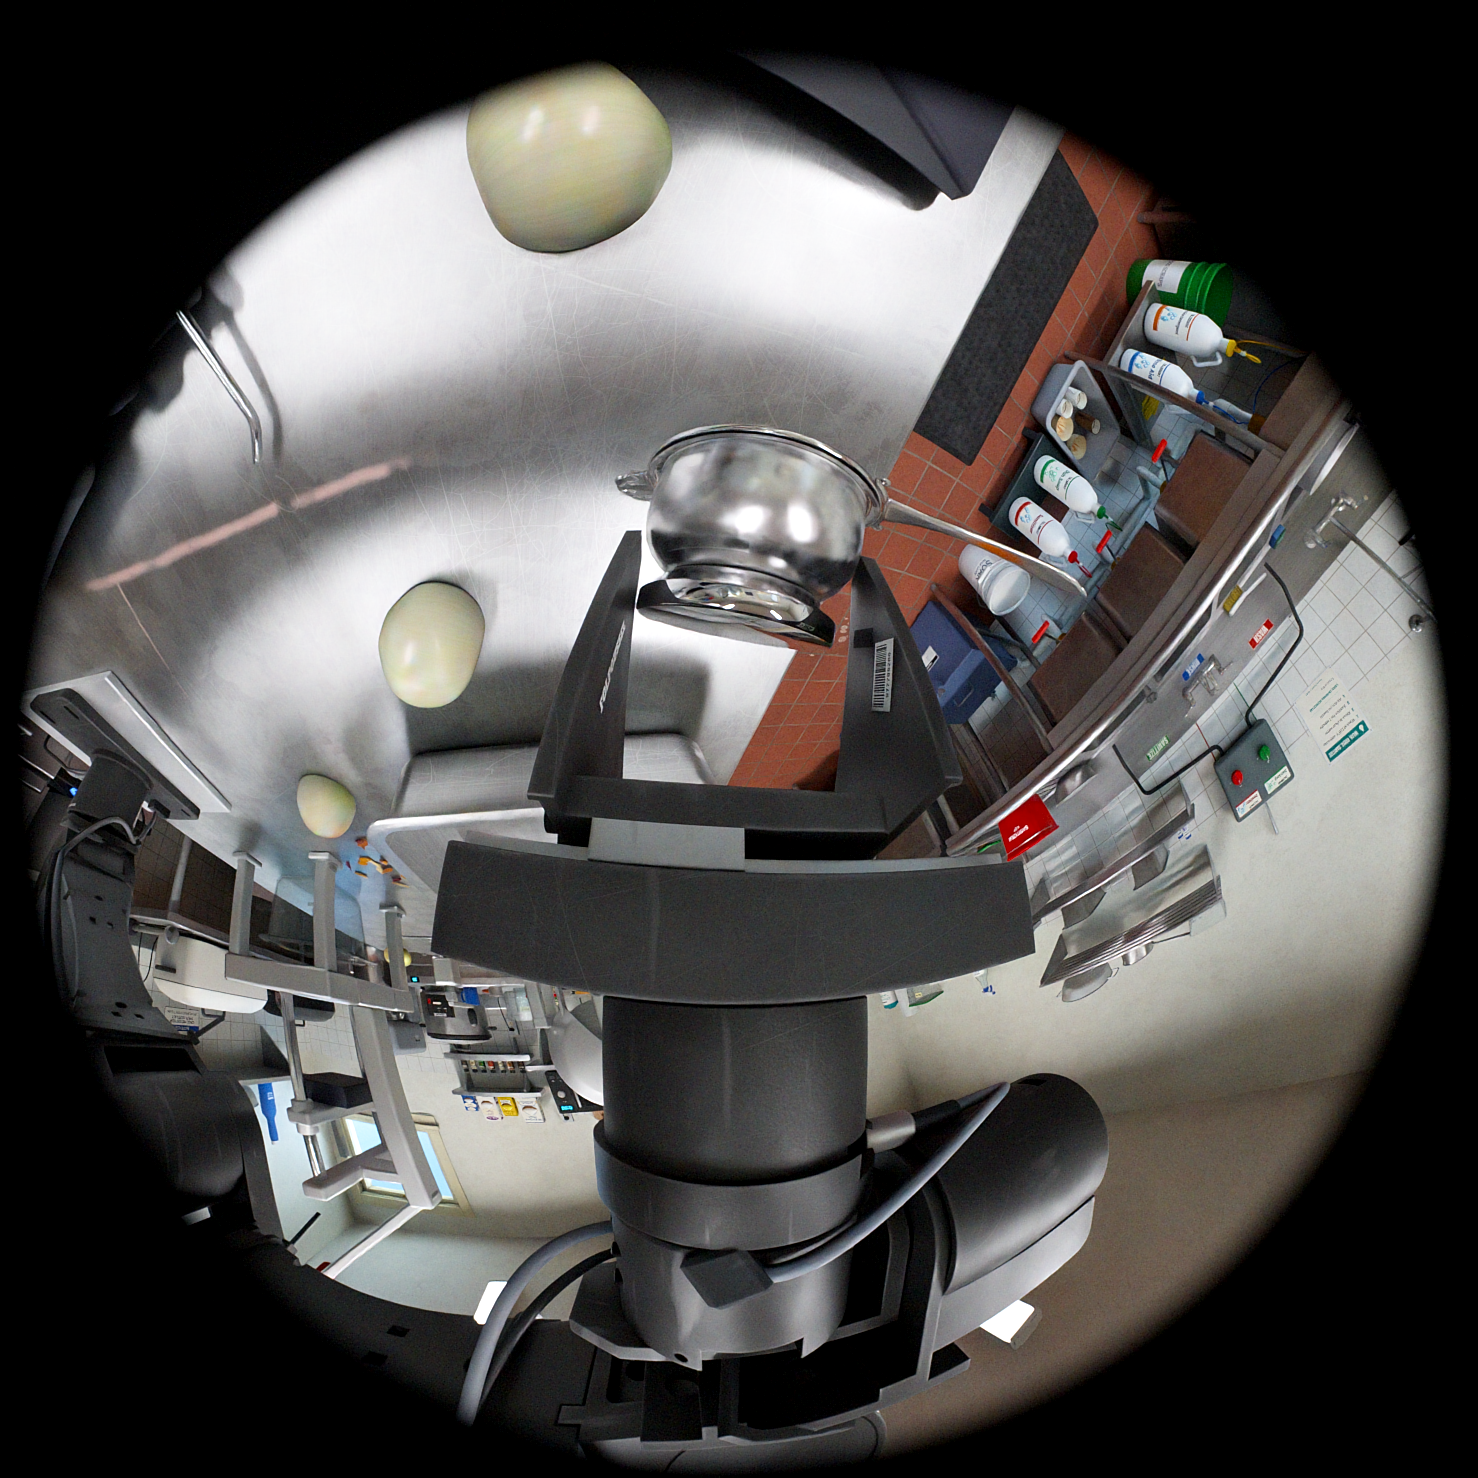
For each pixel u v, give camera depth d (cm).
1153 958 83.5
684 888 5.3
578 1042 48.3
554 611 18.0
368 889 35.7
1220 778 58.5
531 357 7.0
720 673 25.6
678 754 27.0
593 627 7.4
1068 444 76.2
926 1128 5.6
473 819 19.0
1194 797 75.5
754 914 5.2
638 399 10.3
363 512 8.5
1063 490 77.1
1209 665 59.4
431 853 26.2
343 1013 128.7
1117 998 96.4
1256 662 40.2
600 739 8.4
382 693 16.7
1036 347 43.7
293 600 8.9
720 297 6.6
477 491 11.1
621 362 8.5
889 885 5.6
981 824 131.0
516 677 20.5
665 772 25.8
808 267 5.4
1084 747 89.1
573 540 15.1
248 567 5.7
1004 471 96.0
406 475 8.5
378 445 6.6
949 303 6.1
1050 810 150.7
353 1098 16.0
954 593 152.9
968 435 82.5
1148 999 78.6
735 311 7.3
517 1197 102.5
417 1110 115.7
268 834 19.2
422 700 14.9
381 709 17.6
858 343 8.9
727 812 6.3
